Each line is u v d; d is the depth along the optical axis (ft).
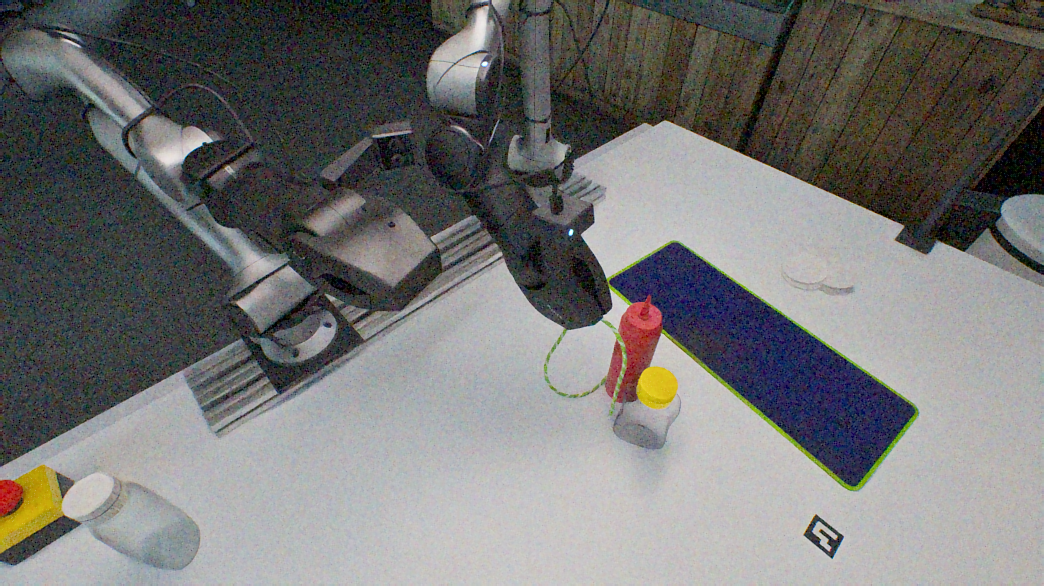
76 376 5.317
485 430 2.134
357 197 1.389
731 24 7.253
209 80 10.619
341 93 10.319
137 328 5.799
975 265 2.969
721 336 2.522
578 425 2.161
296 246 1.301
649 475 2.009
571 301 1.682
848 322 2.622
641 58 8.691
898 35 6.097
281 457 2.028
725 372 2.365
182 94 10.120
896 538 1.859
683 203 3.351
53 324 5.813
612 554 1.798
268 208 1.381
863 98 6.715
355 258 1.244
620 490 1.964
